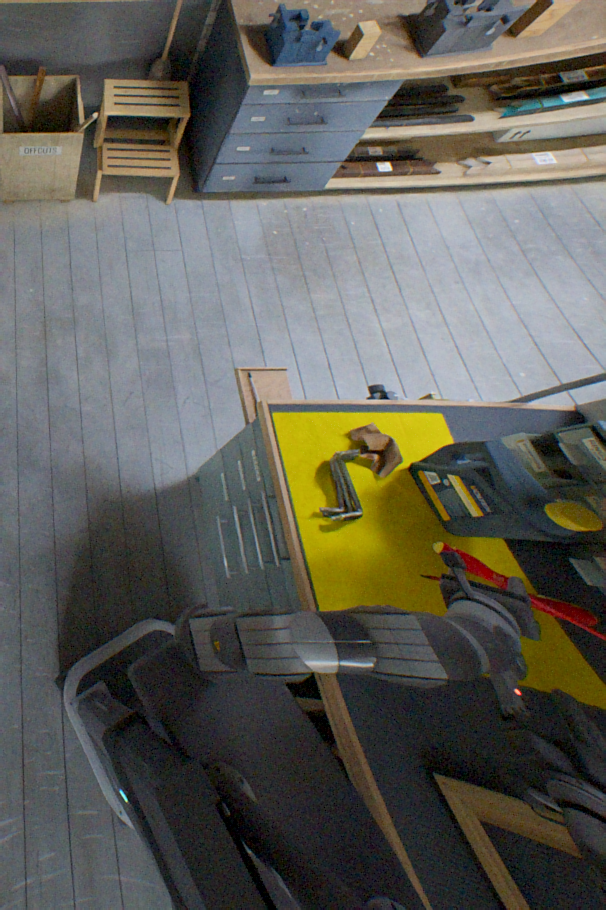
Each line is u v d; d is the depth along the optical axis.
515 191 3.214
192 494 2.520
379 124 2.823
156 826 1.195
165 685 1.233
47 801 2.081
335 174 3.135
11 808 2.074
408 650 0.962
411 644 0.967
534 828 1.379
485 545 1.594
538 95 2.875
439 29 2.402
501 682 1.251
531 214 3.146
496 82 2.918
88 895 2.007
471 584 1.260
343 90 2.544
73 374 2.773
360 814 1.169
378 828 1.167
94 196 3.199
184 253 3.074
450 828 1.380
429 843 1.369
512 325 2.866
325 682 1.482
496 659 1.073
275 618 1.013
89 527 2.465
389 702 1.447
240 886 0.971
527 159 3.115
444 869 1.360
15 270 3.041
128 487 2.536
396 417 1.742
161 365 2.789
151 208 3.210
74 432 2.647
